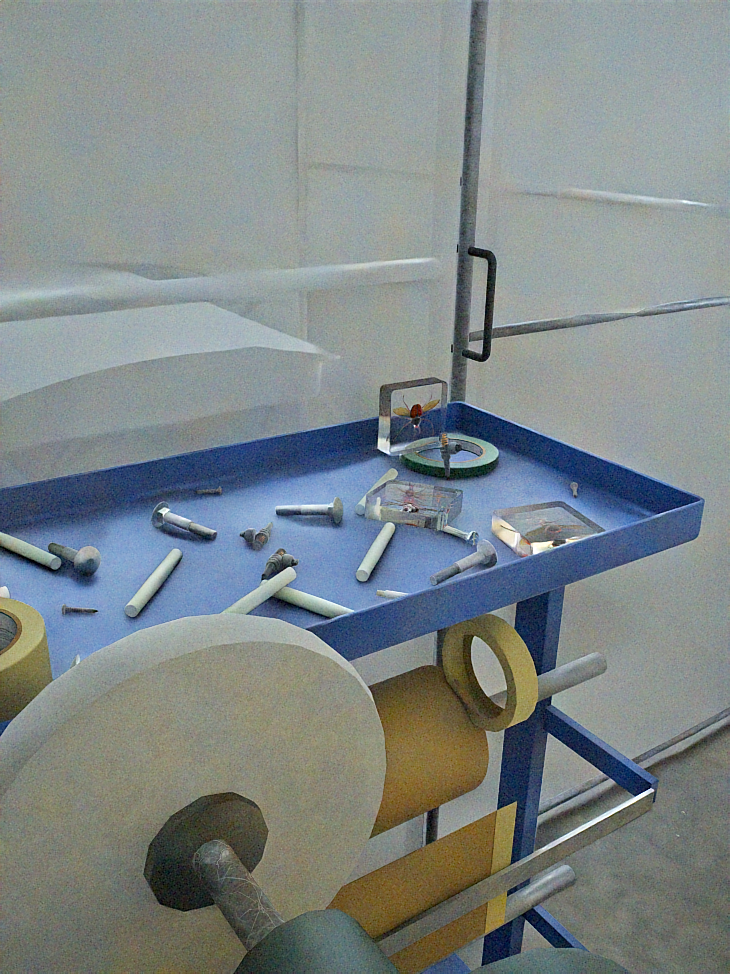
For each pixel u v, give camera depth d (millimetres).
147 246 977
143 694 351
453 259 1204
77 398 994
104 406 1016
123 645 359
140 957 394
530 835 1152
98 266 958
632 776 976
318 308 1127
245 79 970
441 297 1215
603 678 1780
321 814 428
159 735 361
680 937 1555
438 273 1200
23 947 358
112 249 960
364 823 449
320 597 731
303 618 701
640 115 1339
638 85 1318
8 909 349
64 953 370
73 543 814
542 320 1366
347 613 638
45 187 902
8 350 929
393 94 1082
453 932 842
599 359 1458
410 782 780
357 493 931
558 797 1821
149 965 399
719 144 1467
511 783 1139
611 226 1383
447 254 1196
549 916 1163
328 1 1000
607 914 1600
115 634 675
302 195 1059
